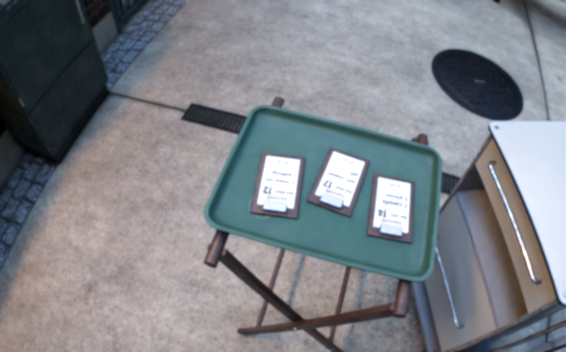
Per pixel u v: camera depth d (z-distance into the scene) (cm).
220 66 212.9
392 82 213.5
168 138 181.4
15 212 150.9
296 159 78.5
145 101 195.8
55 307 129.1
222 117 190.3
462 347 96.5
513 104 213.7
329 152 80.1
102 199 160.0
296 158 78.8
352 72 215.7
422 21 257.5
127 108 191.9
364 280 147.4
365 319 72.9
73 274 138.6
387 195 74.9
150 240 151.0
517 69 237.4
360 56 225.1
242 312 137.5
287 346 131.2
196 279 143.4
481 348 115.5
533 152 74.9
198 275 144.4
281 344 131.5
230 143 181.5
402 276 64.3
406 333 135.4
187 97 197.7
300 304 140.7
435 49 237.6
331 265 150.3
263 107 84.5
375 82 212.2
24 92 127.3
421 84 214.8
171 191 164.8
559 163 73.8
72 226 150.9
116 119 187.2
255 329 117.7
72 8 139.4
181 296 139.0
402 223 71.6
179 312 135.3
